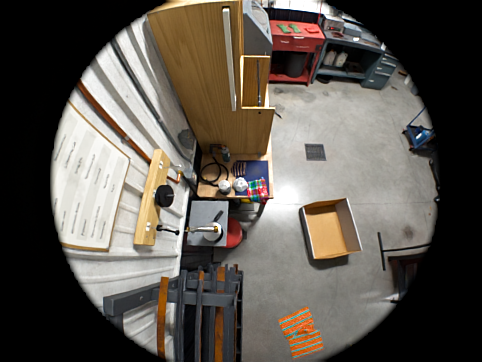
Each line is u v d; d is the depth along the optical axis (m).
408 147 2.540
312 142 2.562
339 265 1.902
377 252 1.940
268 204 2.199
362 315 1.668
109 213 0.441
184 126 1.073
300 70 2.849
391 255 1.916
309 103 2.878
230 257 1.959
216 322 0.979
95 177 0.392
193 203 1.183
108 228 0.435
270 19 2.497
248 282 1.855
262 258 1.952
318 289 1.810
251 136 1.230
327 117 2.756
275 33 2.225
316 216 2.129
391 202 2.184
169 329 0.801
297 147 2.528
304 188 2.279
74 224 0.323
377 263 1.890
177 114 0.962
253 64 1.253
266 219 2.125
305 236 2.029
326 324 1.659
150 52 0.627
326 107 2.845
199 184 1.345
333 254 1.901
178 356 0.476
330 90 3.018
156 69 0.695
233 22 0.570
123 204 0.530
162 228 0.602
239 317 1.682
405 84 3.233
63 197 0.296
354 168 2.389
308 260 1.935
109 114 0.452
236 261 1.942
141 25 0.526
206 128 1.155
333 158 2.453
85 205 0.360
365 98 2.958
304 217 2.004
